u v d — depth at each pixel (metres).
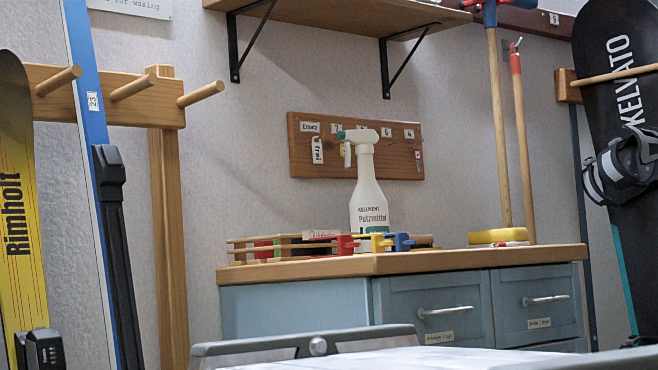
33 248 1.509
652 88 2.603
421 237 2.138
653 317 2.594
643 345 2.600
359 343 0.853
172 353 1.737
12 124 1.543
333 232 1.865
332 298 1.654
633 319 2.637
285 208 2.016
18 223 1.505
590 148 2.856
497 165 2.536
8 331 1.442
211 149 1.902
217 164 1.908
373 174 1.992
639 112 2.629
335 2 1.946
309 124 2.063
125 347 1.503
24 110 1.559
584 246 2.003
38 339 1.408
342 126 2.132
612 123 2.688
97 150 1.555
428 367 0.673
